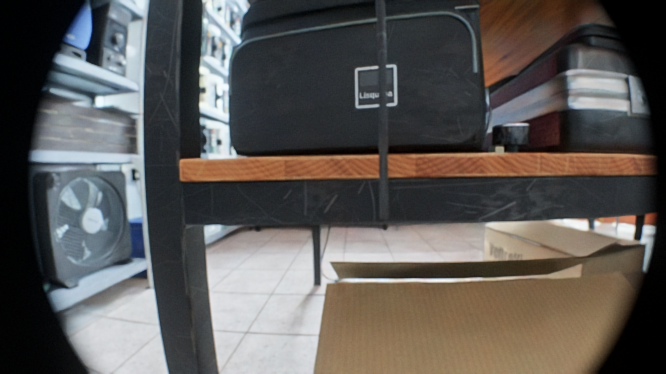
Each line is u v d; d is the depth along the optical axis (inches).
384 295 14.32
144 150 9.36
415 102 11.57
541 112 14.43
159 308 9.69
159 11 9.05
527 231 35.56
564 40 16.46
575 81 11.82
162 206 9.44
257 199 9.29
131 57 56.72
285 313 39.95
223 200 9.34
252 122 13.54
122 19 39.28
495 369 10.30
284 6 14.60
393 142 11.90
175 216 9.44
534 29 25.23
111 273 39.20
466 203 9.02
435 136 11.45
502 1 21.03
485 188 8.96
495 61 34.51
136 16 45.01
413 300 13.89
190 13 9.61
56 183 31.05
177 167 9.34
